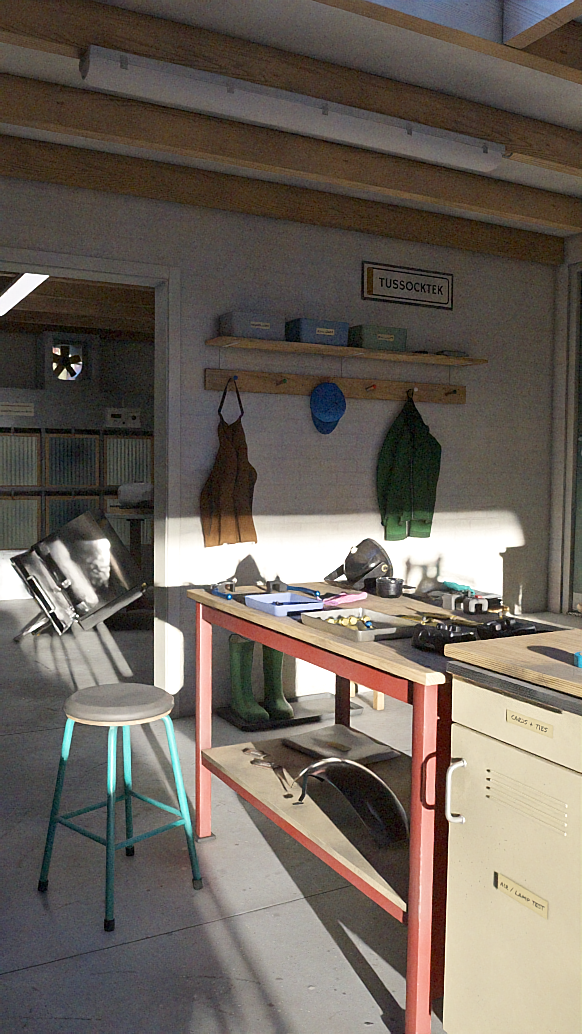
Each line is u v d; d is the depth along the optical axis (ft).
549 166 11.131
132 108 10.350
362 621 6.990
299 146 11.456
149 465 26.716
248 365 13.623
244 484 13.436
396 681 5.807
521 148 10.712
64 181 11.937
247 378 13.552
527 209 13.418
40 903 7.592
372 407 14.778
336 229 14.247
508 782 4.929
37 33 7.868
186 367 13.130
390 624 6.954
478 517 16.034
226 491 13.272
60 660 17.186
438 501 15.567
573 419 16.394
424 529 15.273
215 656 13.630
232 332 12.855
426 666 5.568
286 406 13.986
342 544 14.642
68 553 20.070
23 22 7.803
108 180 12.162
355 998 6.264
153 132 10.492
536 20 7.512
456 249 15.453
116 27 8.214
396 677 5.806
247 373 13.547
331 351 13.846
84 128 10.090
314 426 14.255
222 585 8.744
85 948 6.883
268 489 13.914
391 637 6.441
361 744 8.822
